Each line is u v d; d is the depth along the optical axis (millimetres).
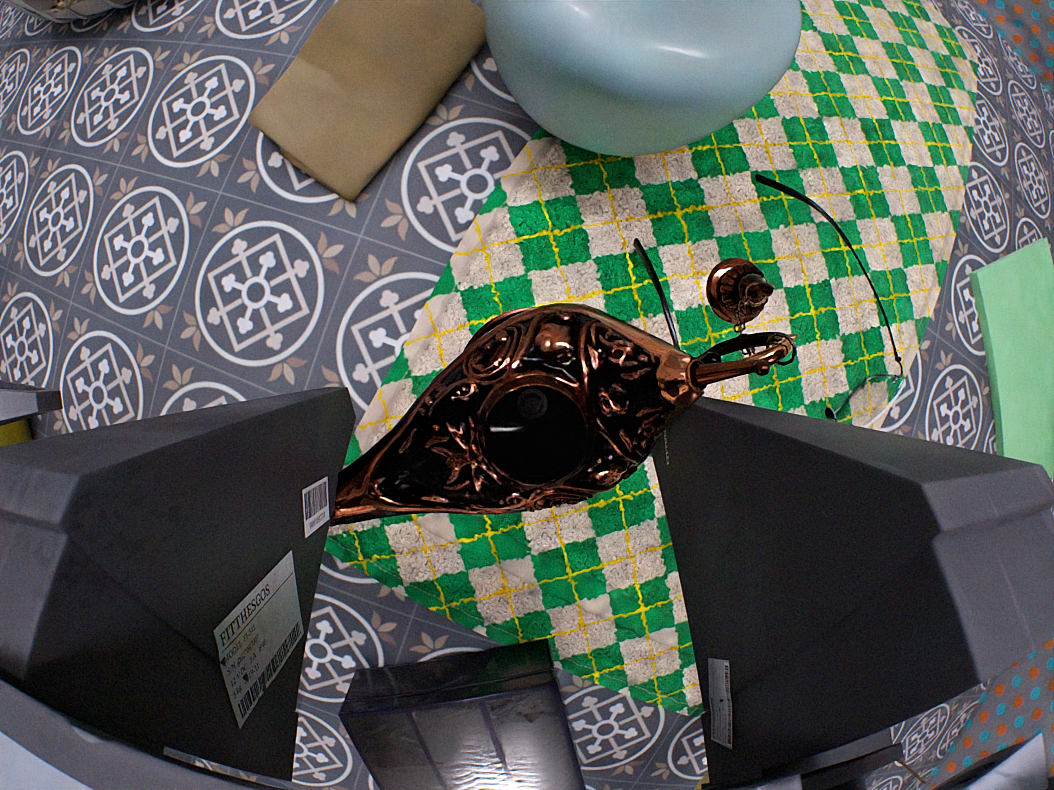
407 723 232
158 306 254
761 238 276
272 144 254
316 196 259
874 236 283
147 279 253
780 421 74
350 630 275
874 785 328
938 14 280
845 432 63
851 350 285
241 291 259
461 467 105
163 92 244
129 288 252
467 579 274
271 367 263
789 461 60
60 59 228
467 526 273
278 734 67
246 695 59
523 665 255
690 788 304
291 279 261
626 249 270
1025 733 246
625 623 284
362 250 263
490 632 277
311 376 265
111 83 238
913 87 280
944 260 289
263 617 68
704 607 85
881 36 276
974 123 292
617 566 281
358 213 262
